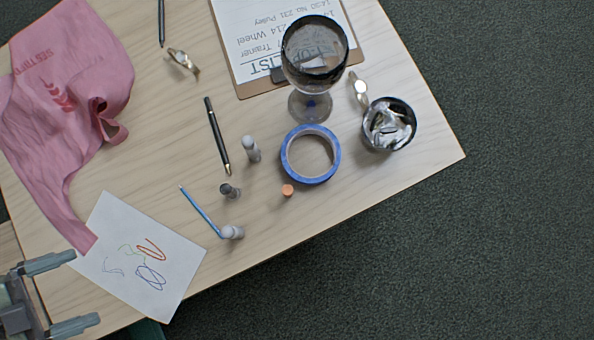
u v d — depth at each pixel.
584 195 1.550
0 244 0.790
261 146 0.790
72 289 0.755
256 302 1.496
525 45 1.622
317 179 0.748
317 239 1.524
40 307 0.776
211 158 0.787
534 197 1.548
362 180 0.784
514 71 1.608
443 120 0.799
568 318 1.492
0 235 0.792
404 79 0.808
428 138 0.795
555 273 1.513
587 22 1.642
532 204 1.545
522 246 1.525
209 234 0.770
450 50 1.614
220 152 0.781
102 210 0.773
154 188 0.779
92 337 0.744
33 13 1.627
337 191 0.781
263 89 0.800
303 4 0.820
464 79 1.601
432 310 1.496
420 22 1.627
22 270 0.536
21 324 0.509
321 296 1.500
